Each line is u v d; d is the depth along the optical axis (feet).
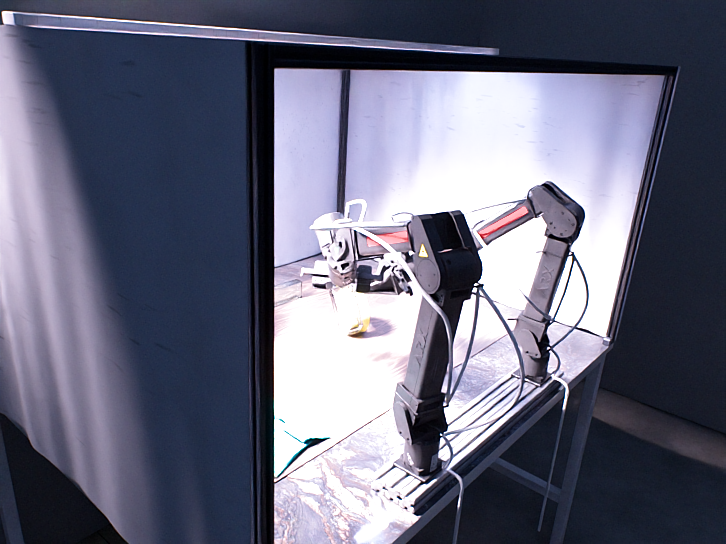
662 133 4.656
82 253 2.494
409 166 6.367
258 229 1.753
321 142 6.649
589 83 4.974
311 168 6.651
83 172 2.286
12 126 2.609
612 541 6.378
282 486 3.360
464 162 5.897
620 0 7.831
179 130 1.812
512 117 5.479
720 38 7.257
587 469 7.474
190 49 1.666
